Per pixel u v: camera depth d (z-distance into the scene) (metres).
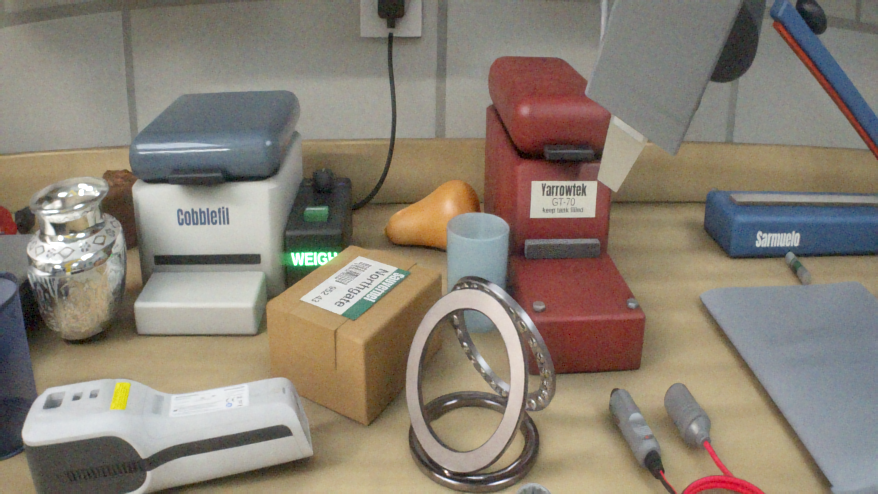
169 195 0.676
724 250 0.849
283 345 0.573
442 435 0.543
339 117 0.940
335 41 0.911
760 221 0.821
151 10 0.873
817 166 1.000
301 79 0.920
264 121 0.705
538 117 0.674
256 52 0.904
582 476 0.504
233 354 0.629
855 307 0.692
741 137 0.998
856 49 0.974
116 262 0.624
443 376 0.612
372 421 0.553
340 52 0.916
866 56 0.978
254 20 0.892
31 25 0.856
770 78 0.976
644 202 0.992
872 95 0.997
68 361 0.600
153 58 0.891
